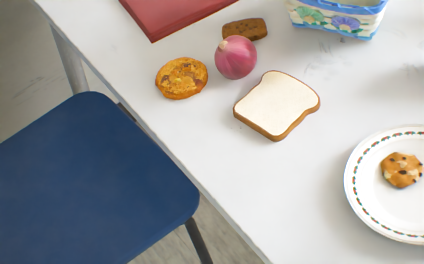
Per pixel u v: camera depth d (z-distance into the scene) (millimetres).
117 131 1811
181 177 1725
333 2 1417
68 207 1709
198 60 1507
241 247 2147
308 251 1276
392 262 1252
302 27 1532
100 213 1693
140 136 1797
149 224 1667
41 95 2148
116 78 1515
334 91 1451
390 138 1366
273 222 1311
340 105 1432
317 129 1407
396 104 1422
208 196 1361
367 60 1484
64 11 1627
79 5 1633
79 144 1800
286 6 1480
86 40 1577
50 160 1782
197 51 1534
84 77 2024
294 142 1396
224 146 1404
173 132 1432
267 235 1298
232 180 1363
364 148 1357
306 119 1421
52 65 2108
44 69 2101
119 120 1828
